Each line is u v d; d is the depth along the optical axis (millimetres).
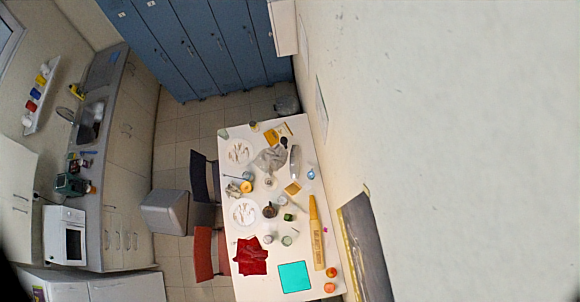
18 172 802
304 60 1295
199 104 2815
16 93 1001
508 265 109
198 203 1845
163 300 1641
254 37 2102
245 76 2575
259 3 1784
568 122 71
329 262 1358
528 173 100
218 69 2370
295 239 1438
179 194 1619
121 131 1925
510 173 116
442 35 168
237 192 1536
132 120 2146
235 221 1485
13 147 796
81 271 1209
